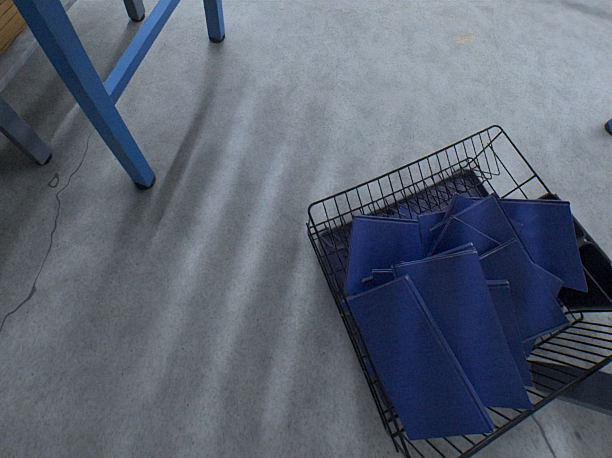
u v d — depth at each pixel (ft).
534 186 2.607
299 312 2.115
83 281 2.204
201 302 2.150
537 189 2.591
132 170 2.415
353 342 1.919
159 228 2.456
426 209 2.421
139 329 2.040
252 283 2.230
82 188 2.623
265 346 1.994
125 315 2.086
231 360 1.947
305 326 2.063
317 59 3.461
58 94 3.170
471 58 3.458
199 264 2.304
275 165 2.786
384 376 1.684
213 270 2.281
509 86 3.234
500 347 1.527
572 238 1.808
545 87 3.217
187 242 2.398
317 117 3.062
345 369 1.917
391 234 2.054
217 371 1.912
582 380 1.517
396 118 3.045
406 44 3.579
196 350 1.977
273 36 3.644
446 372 1.527
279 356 1.961
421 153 2.830
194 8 3.891
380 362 1.705
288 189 2.660
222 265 2.303
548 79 3.277
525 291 1.719
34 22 1.375
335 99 3.176
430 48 3.545
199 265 2.300
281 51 3.523
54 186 2.621
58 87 3.219
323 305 2.140
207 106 3.127
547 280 1.741
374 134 2.952
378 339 1.728
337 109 3.111
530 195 2.563
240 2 3.952
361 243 2.022
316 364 1.934
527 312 1.699
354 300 1.837
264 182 2.696
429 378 1.564
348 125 3.010
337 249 2.266
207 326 2.061
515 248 1.769
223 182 2.693
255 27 3.721
